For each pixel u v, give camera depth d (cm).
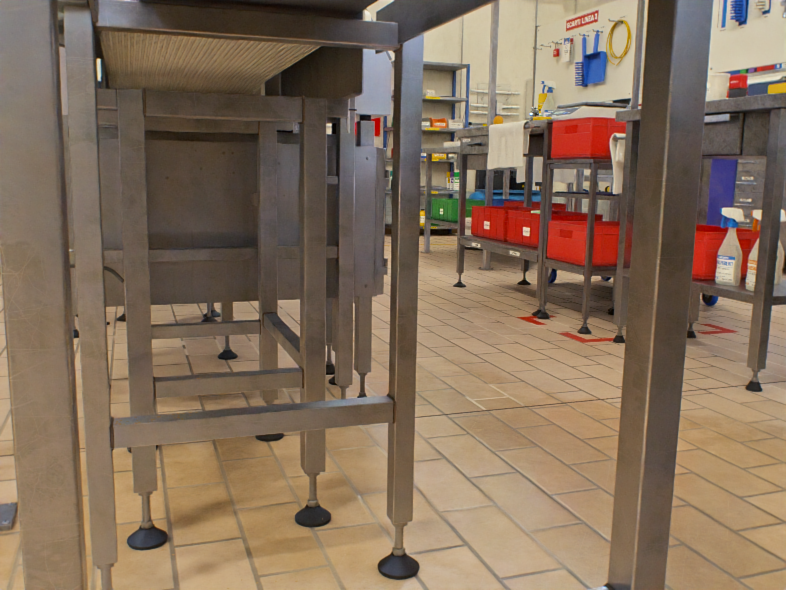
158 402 211.9
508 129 350.3
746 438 190.4
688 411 211.9
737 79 234.6
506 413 207.7
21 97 41.8
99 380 102.8
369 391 226.3
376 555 129.3
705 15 55.6
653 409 59.9
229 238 190.7
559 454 177.7
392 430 119.7
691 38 55.5
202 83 184.0
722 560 129.2
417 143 112.3
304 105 127.2
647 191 58.6
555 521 143.1
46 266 43.7
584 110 342.0
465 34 797.1
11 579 119.2
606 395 226.2
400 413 118.6
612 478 164.0
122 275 183.7
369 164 199.6
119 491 152.9
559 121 326.6
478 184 814.1
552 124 338.1
